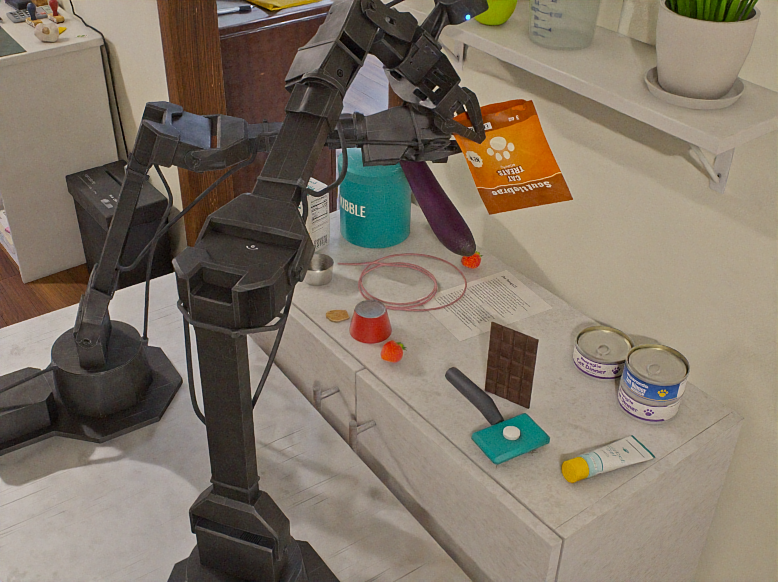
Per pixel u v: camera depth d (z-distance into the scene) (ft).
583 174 4.610
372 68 15.148
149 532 3.689
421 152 3.762
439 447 4.021
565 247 4.899
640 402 4.102
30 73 8.916
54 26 8.956
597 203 4.600
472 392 4.123
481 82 4.989
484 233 5.420
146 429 4.174
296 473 3.967
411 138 3.765
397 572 3.549
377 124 3.752
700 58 3.332
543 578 3.704
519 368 4.121
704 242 4.146
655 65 3.676
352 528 3.724
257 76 8.987
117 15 8.881
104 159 9.832
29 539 3.648
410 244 5.363
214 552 3.168
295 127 2.924
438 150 4.236
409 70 3.277
